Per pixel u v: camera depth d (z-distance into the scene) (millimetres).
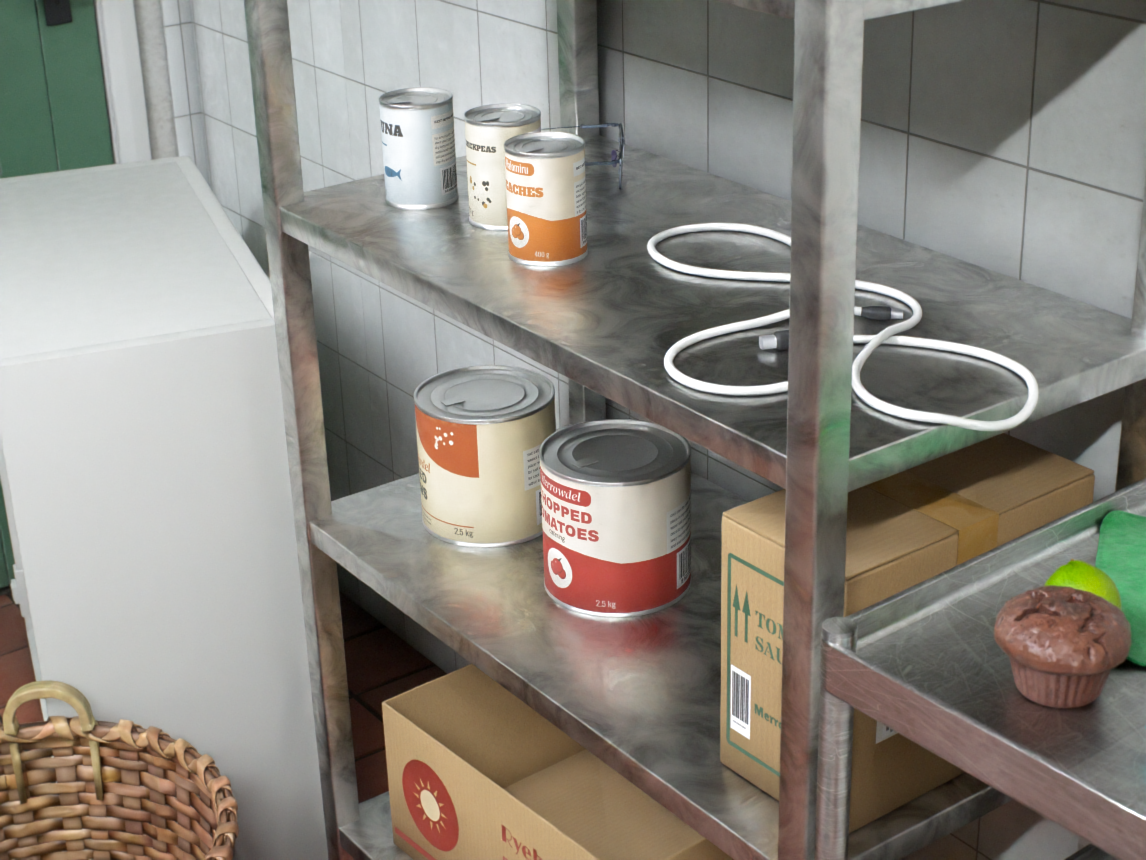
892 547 1529
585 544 1911
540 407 2048
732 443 1459
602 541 1903
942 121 1783
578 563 1925
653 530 1907
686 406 1498
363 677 2948
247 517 2293
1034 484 1624
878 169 1871
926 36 1770
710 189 2010
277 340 2085
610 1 2153
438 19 2463
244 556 2312
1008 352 1579
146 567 2274
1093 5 1603
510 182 1789
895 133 1838
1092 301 1692
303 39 2782
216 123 3107
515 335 1678
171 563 2283
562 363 1628
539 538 2100
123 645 2303
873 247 1828
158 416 2206
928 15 1761
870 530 1556
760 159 2013
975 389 1511
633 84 2159
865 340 1600
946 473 1649
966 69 1741
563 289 1746
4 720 2236
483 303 1719
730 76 2017
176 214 2606
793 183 1317
